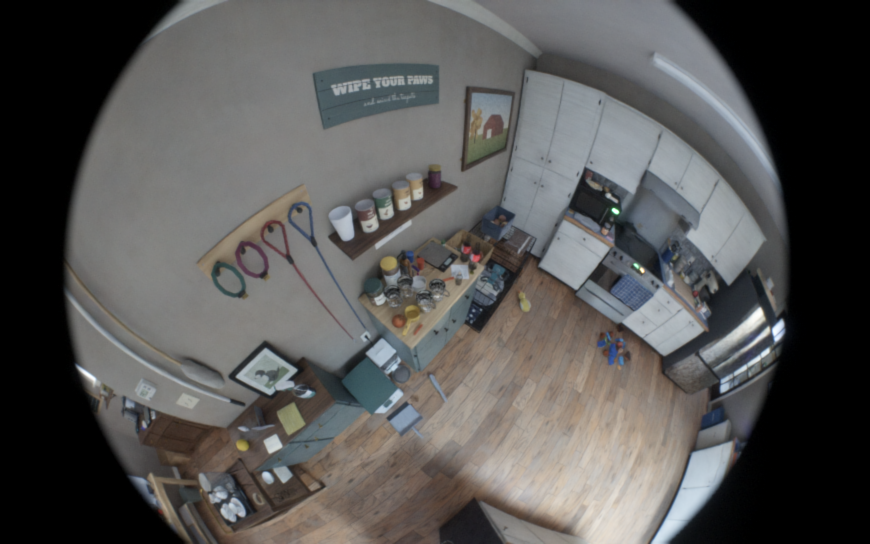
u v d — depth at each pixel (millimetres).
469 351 1828
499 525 501
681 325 1024
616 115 931
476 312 2048
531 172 1835
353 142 666
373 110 621
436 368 1735
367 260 1106
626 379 1384
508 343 1854
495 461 1156
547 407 1407
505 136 1563
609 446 973
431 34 524
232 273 520
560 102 1246
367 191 860
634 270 1353
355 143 675
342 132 606
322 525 649
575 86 961
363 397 1218
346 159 688
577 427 1215
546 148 1556
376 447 1267
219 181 358
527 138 1621
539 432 1269
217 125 264
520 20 533
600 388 1408
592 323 1895
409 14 394
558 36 582
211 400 523
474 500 895
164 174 188
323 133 554
